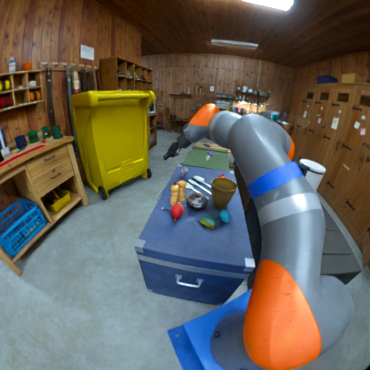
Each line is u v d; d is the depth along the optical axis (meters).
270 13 1.397
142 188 2.130
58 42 1.103
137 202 1.847
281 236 0.220
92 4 1.194
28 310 0.585
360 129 1.244
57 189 1.520
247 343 0.156
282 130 0.318
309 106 2.581
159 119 5.901
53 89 1.331
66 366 0.361
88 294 0.856
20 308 0.563
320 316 0.114
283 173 0.250
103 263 1.103
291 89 4.176
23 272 0.830
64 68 1.349
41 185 1.070
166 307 0.857
